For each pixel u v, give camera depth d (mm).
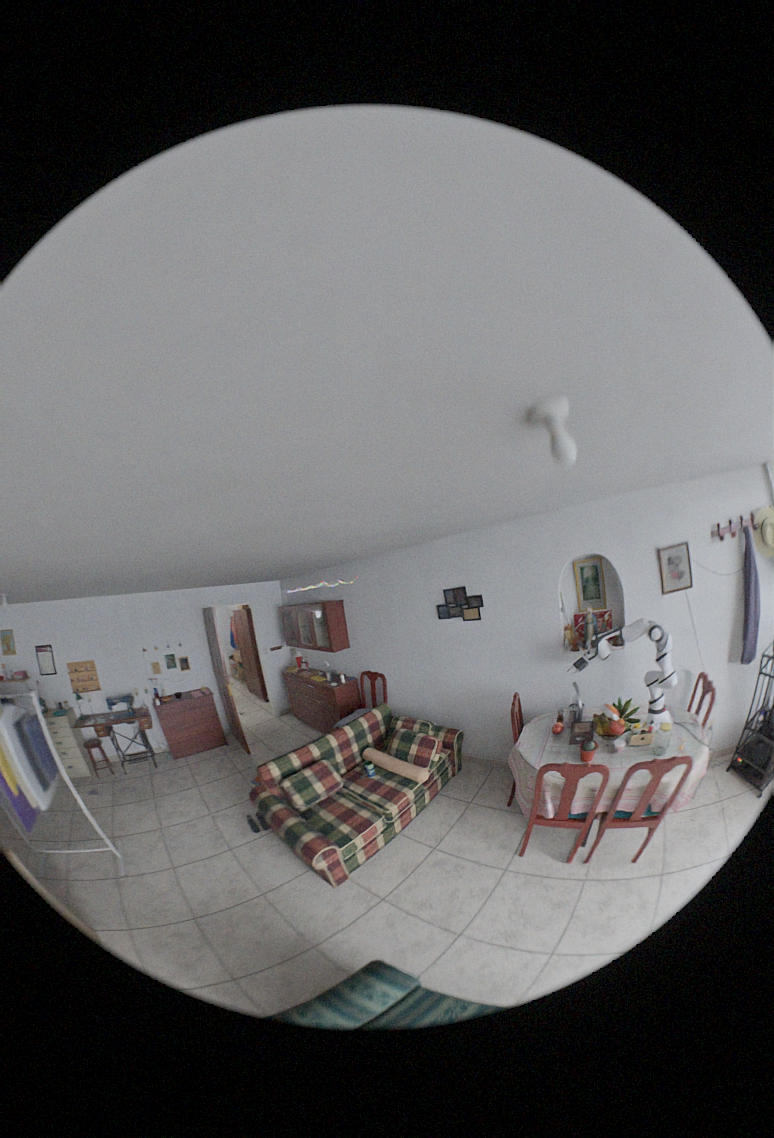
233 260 113
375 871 1006
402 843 1265
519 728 1569
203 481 578
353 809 1356
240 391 324
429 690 2508
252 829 1383
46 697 1367
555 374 322
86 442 261
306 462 617
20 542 388
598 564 1560
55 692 1510
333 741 1933
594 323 177
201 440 415
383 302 210
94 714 1885
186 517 780
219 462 515
